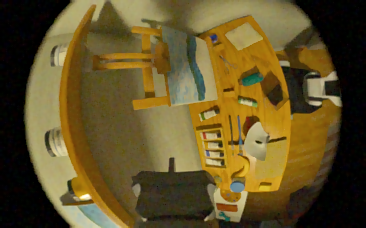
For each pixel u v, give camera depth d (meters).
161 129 0.464
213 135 0.516
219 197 0.717
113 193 0.221
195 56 0.341
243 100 0.401
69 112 0.079
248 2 0.171
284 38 0.353
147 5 0.207
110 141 0.276
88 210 0.091
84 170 0.078
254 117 0.397
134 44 0.388
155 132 0.435
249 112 0.410
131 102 0.366
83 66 0.204
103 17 0.163
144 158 0.367
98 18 0.152
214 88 0.406
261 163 0.370
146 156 0.376
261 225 0.598
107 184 0.219
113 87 0.309
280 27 0.252
